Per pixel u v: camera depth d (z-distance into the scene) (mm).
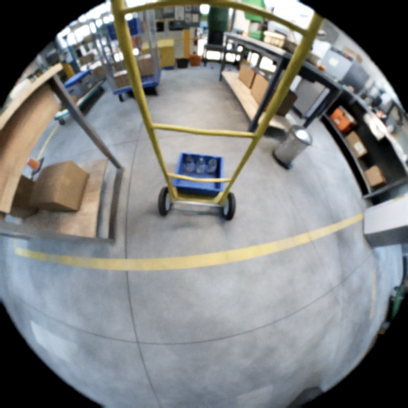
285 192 1016
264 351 568
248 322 662
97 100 1402
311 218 956
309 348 538
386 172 840
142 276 726
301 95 1319
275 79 602
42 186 459
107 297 642
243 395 380
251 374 484
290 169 1114
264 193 992
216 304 703
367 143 1097
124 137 1097
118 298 653
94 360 405
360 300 659
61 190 483
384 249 900
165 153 1049
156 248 796
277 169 1093
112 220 800
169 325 629
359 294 689
